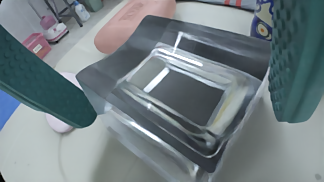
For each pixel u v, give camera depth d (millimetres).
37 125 130
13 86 61
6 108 455
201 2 195
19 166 108
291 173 73
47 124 128
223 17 166
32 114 140
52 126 118
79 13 2044
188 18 178
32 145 118
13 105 454
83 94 94
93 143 108
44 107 73
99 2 2269
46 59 1777
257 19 117
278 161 78
